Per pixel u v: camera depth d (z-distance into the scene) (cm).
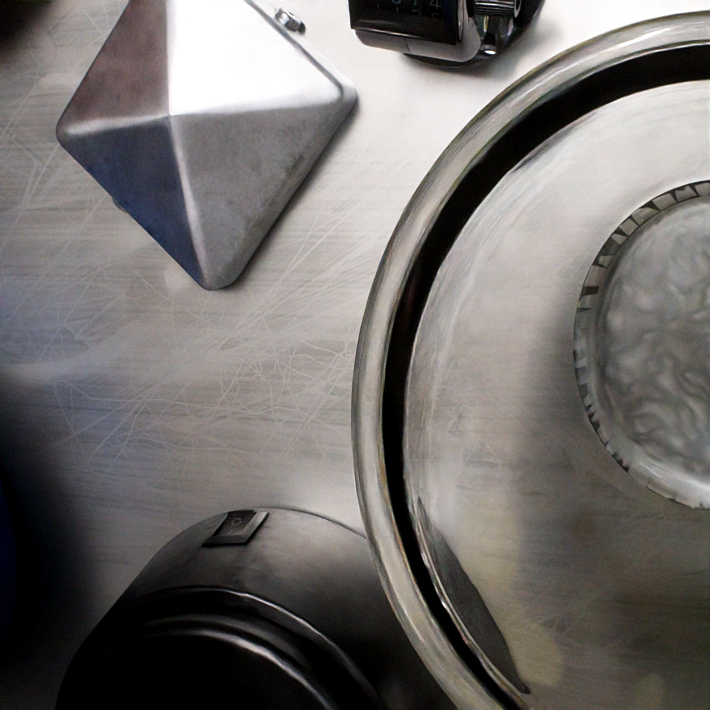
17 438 43.4
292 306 39.6
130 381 41.7
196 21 36.9
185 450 41.5
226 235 38.1
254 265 39.8
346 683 35.0
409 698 36.1
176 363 41.1
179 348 41.0
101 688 36.1
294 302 39.6
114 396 42.0
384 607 37.7
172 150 37.1
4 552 41.6
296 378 40.0
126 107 37.6
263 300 39.9
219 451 41.2
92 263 41.4
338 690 34.5
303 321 39.6
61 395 42.6
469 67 36.6
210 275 38.6
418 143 37.6
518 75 36.4
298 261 39.3
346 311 39.1
